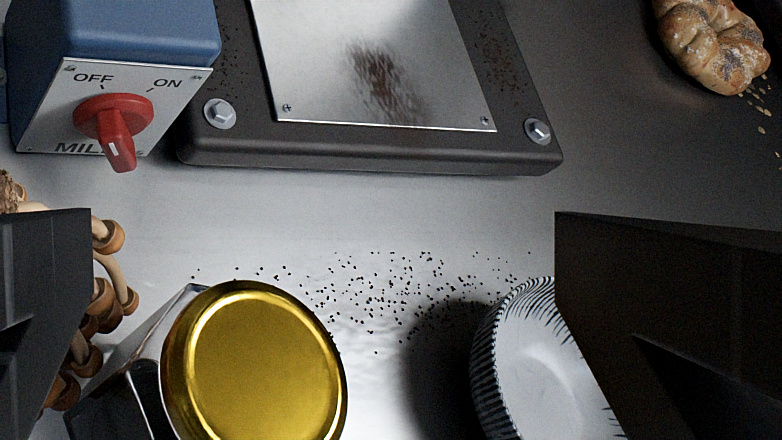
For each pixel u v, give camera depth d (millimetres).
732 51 629
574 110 579
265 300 312
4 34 468
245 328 304
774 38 680
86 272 104
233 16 481
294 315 312
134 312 408
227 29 474
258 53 472
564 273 94
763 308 60
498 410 397
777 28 677
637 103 603
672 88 625
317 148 452
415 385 434
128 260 421
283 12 490
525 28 609
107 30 361
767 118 641
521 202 521
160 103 402
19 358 85
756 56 632
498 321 417
